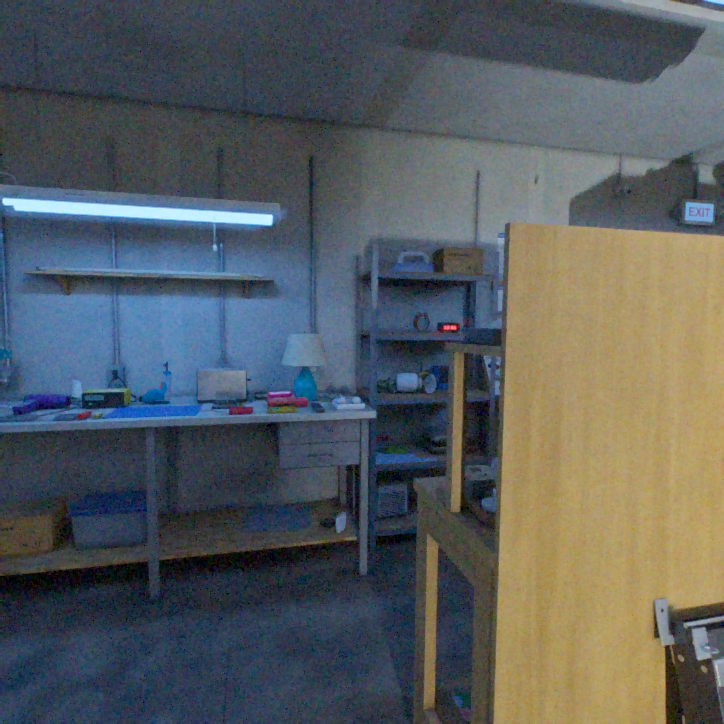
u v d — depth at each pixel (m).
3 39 2.079
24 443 2.640
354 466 3.109
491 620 0.994
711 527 1.084
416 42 2.073
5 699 1.641
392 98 2.585
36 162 2.551
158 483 2.825
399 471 3.187
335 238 2.965
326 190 2.929
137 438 2.778
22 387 2.617
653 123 2.875
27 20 1.947
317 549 2.757
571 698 1.027
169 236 2.735
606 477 1.005
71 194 2.080
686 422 1.044
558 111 2.726
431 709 1.398
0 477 2.625
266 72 2.332
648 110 2.704
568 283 0.947
